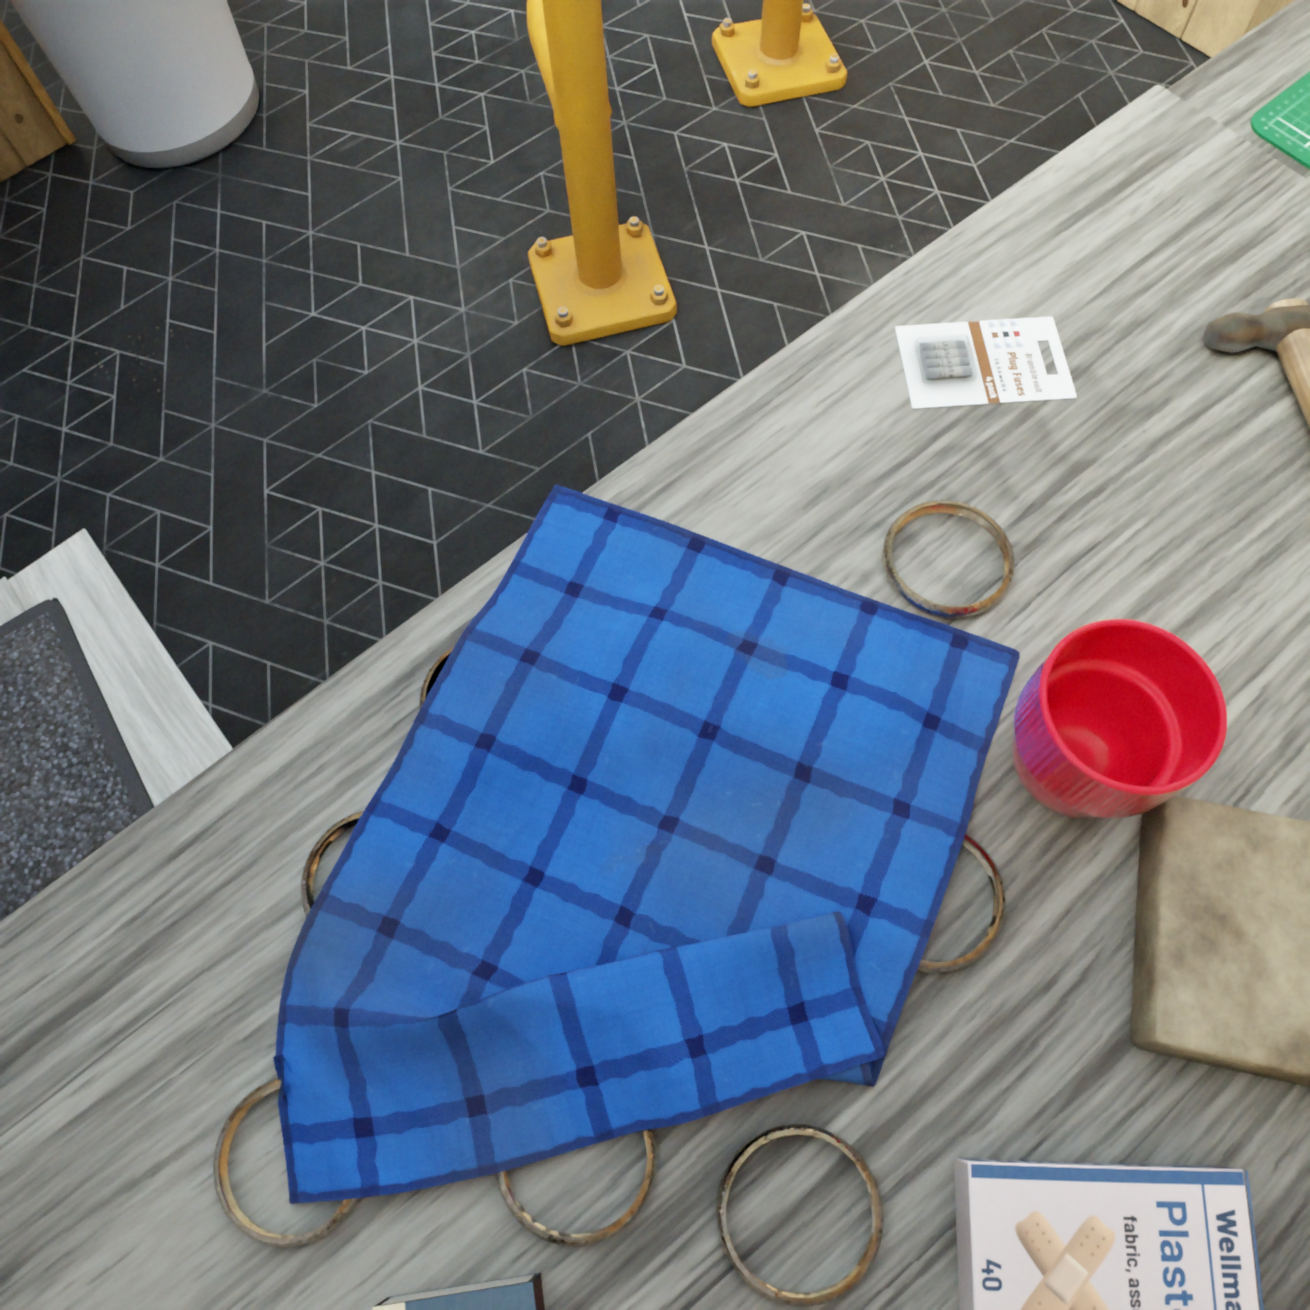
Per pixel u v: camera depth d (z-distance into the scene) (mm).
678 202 1908
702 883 476
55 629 1579
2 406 1784
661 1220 430
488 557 1610
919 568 552
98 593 1610
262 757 524
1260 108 701
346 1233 432
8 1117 456
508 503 1649
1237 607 535
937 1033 456
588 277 1754
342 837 505
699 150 1963
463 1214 434
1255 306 618
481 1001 440
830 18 2116
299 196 1962
